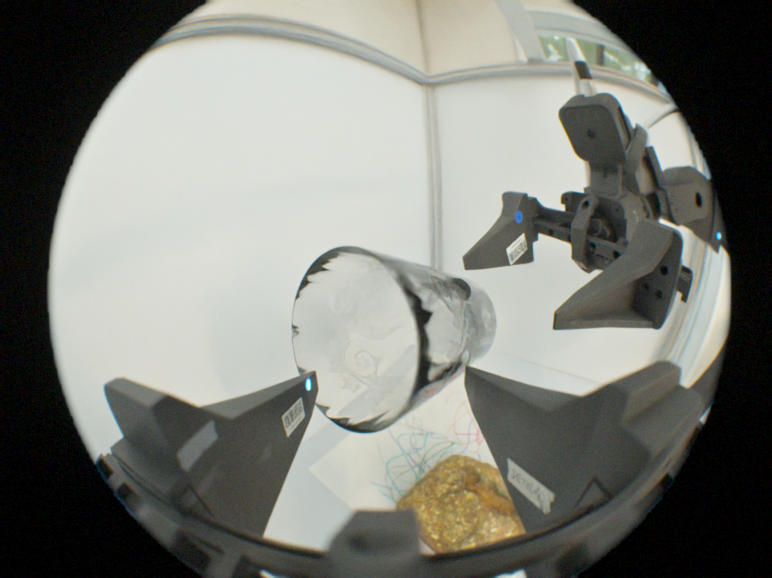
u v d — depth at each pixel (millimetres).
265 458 58
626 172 121
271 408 66
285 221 276
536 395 59
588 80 82
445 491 221
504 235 168
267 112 212
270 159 237
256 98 195
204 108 155
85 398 87
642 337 312
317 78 240
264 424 62
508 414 65
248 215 237
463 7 552
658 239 67
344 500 273
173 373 192
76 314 90
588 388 398
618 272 81
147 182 138
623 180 126
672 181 92
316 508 258
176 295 189
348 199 345
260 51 168
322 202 311
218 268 223
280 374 314
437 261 563
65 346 70
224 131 184
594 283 86
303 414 85
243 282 250
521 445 56
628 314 94
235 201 220
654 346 293
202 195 189
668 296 71
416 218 492
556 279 416
